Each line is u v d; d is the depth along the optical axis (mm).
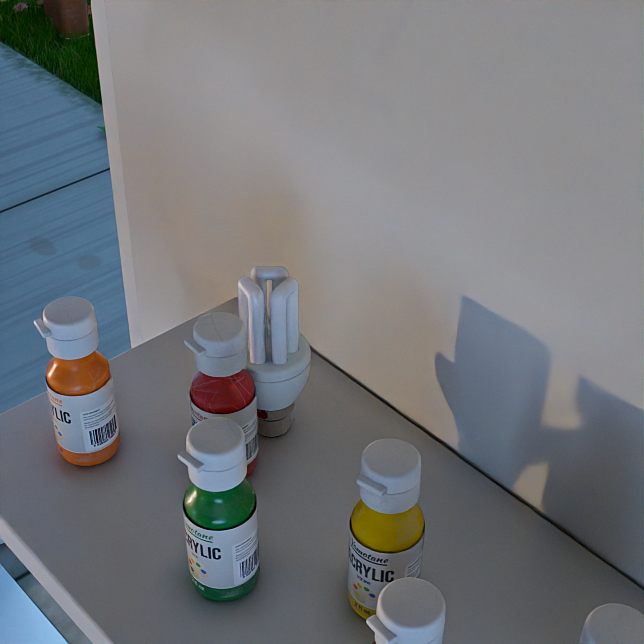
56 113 3755
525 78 492
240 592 554
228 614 552
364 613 544
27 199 3327
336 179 625
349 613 553
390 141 578
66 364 592
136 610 553
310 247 672
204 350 565
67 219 3243
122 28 733
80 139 3615
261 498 614
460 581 570
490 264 558
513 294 554
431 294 603
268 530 595
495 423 607
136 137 778
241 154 687
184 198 762
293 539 591
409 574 528
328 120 609
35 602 2171
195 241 775
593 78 464
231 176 706
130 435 651
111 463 633
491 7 490
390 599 439
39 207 3292
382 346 657
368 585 531
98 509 606
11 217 3249
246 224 716
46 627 2120
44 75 3981
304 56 602
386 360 660
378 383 676
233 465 507
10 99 3834
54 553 581
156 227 810
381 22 546
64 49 4154
